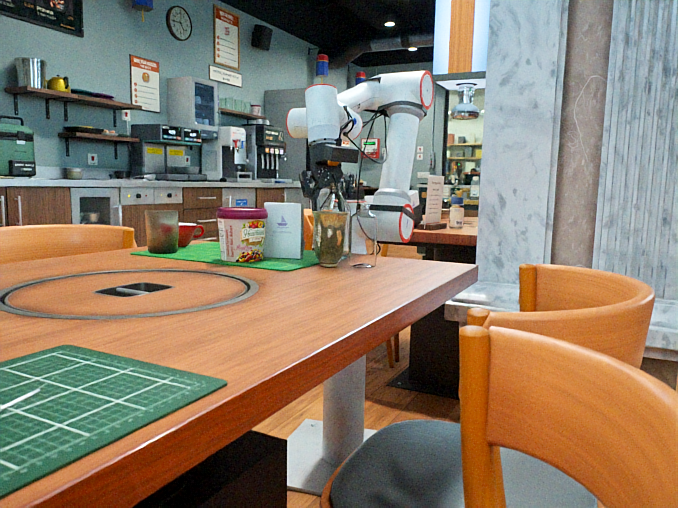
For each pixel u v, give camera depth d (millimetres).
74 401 429
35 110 3821
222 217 1159
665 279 1139
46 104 3881
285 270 1086
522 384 511
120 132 4480
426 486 832
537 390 497
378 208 1600
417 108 1643
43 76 3643
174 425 397
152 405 424
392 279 1022
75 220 3453
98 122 4286
